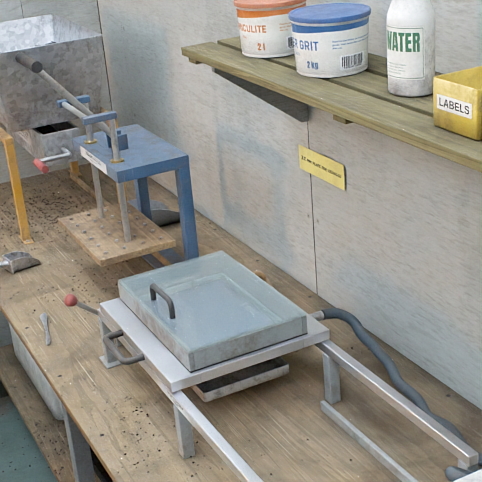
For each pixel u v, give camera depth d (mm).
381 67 1839
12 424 3566
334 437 1871
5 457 3378
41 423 3117
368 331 2242
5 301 2548
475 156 1334
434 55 1616
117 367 2185
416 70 1608
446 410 1924
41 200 3241
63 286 2604
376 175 2063
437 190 1879
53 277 2663
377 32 1929
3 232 3002
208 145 2845
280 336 1907
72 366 2206
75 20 3416
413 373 2059
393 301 2127
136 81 3267
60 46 2797
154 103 3164
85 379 2148
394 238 2060
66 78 2847
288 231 2508
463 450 1586
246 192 2684
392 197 2028
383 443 1841
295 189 2415
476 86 1490
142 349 1934
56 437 3037
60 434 3050
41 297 2552
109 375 2156
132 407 2028
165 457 1857
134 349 1977
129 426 1964
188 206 2435
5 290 2611
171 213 2923
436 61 1783
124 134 2457
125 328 2022
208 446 1878
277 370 1963
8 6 3295
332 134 2186
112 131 2351
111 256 2388
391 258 2090
